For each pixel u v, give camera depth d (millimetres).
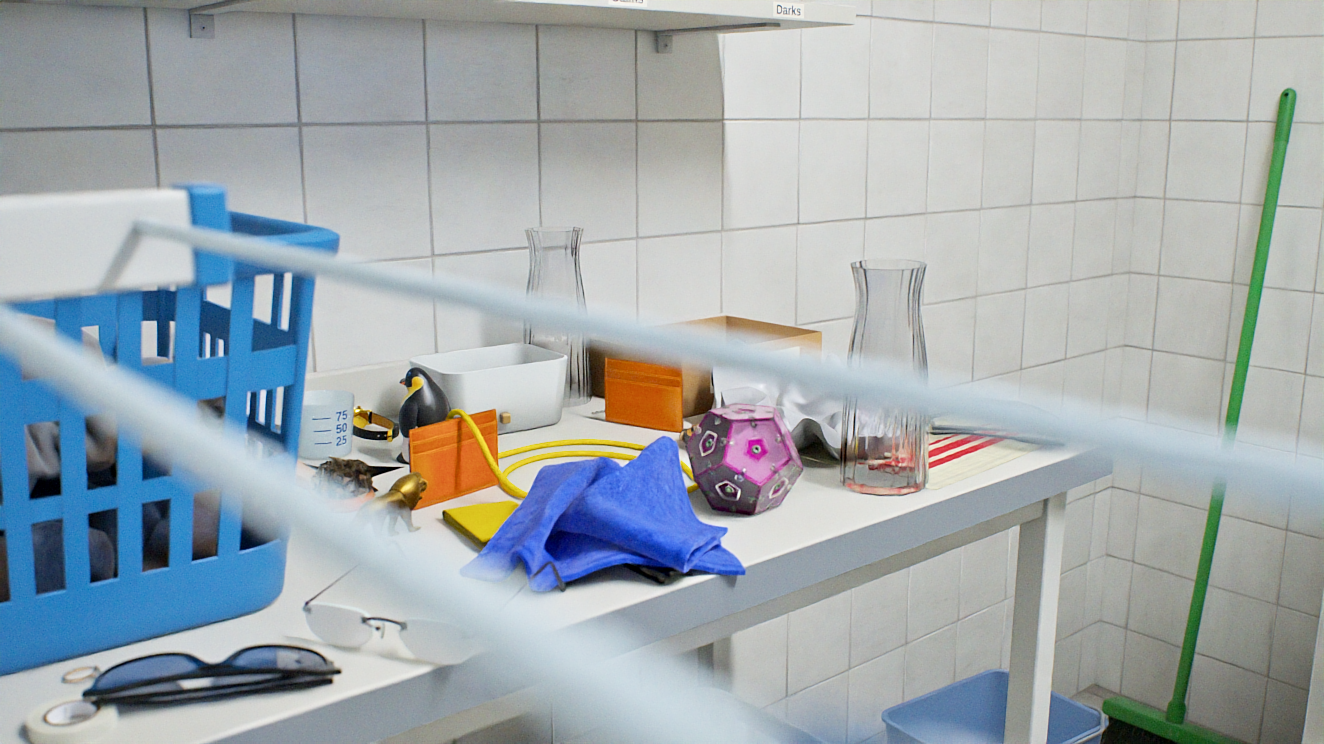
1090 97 2229
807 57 1729
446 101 1366
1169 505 2427
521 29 1414
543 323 240
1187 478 141
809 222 1788
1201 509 2377
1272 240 2195
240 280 737
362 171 1314
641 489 914
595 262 1542
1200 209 2293
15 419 677
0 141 1076
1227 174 2242
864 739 2094
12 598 704
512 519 935
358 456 1190
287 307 1283
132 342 707
